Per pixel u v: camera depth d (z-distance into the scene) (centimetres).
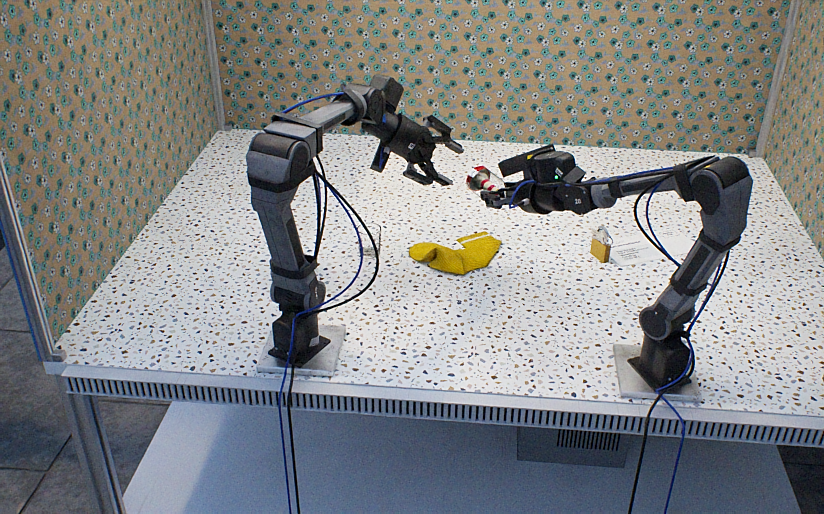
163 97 206.4
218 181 220.5
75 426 166.1
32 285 147.8
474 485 198.3
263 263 186.7
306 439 210.4
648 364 151.9
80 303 170.0
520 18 225.4
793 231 202.6
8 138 141.2
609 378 154.9
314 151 138.5
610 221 205.5
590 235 199.5
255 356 158.8
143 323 167.1
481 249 190.3
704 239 133.9
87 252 171.7
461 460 205.1
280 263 145.4
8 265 320.2
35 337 153.6
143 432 244.8
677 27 223.0
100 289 177.0
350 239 196.2
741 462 206.0
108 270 181.8
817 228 196.0
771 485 199.7
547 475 201.4
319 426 214.4
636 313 172.6
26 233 148.5
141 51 192.0
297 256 144.8
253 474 200.2
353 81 238.9
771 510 193.2
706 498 196.0
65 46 158.1
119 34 180.3
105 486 174.7
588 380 154.3
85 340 162.1
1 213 139.8
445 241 196.1
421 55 233.2
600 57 229.1
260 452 206.3
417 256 189.3
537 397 150.6
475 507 192.6
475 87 236.7
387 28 230.0
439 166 230.3
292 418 216.8
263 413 218.2
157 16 199.8
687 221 206.1
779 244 197.3
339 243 194.6
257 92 243.2
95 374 154.1
